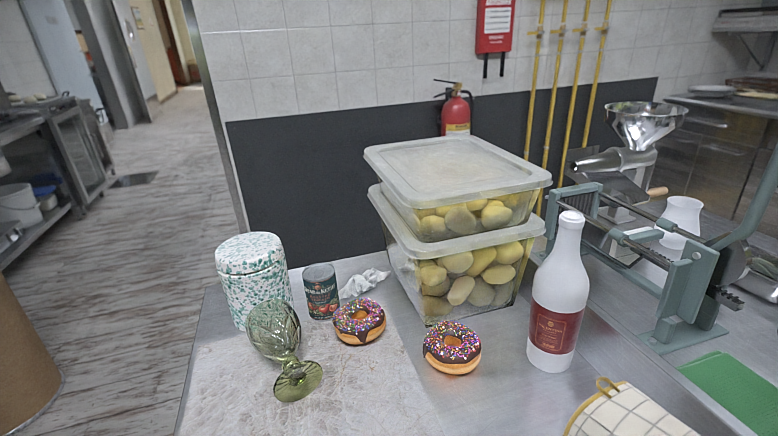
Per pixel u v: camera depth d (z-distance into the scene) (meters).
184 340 1.979
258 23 1.709
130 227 3.188
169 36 11.362
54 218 2.991
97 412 1.624
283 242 2.170
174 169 4.519
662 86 2.511
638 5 2.223
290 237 2.171
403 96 2.034
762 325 0.738
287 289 0.798
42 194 3.002
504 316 0.791
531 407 0.604
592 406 0.471
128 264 2.669
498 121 2.260
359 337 0.714
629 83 2.424
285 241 2.171
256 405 0.628
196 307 2.214
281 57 1.790
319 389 0.649
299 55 1.809
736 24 2.285
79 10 5.837
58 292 2.411
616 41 2.276
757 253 0.852
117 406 1.645
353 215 2.231
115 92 6.380
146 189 3.967
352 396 0.634
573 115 2.398
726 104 2.197
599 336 0.643
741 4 2.431
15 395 1.535
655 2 2.247
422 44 1.954
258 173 1.974
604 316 0.635
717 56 2.543
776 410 0.572
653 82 2.476
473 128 2.231
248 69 1.770
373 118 2.034
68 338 2.035
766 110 2.027
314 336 0.762
